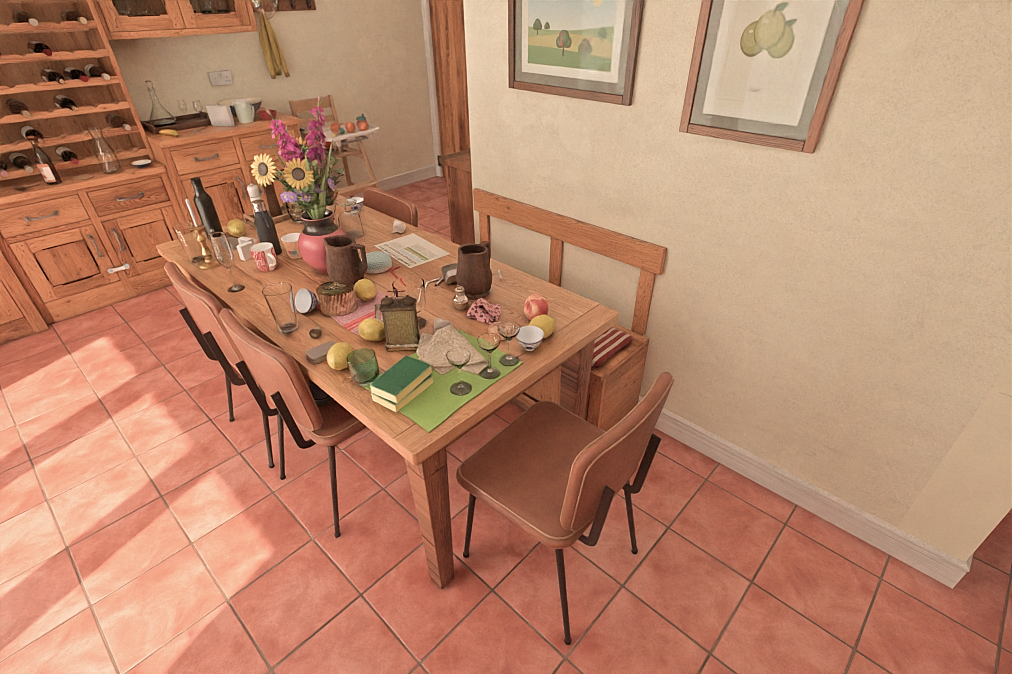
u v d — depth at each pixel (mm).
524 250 2514
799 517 1992
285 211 2578
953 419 1556
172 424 2440
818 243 1603
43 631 1671
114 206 3165
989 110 1233
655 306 2121
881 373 1637
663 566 1830
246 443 2334
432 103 5103
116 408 2536
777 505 2038
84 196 3044
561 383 1954
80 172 3142
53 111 2918
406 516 2008
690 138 1736
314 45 4151
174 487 2136
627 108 1844
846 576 1797
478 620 1680
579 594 1748
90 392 2637
